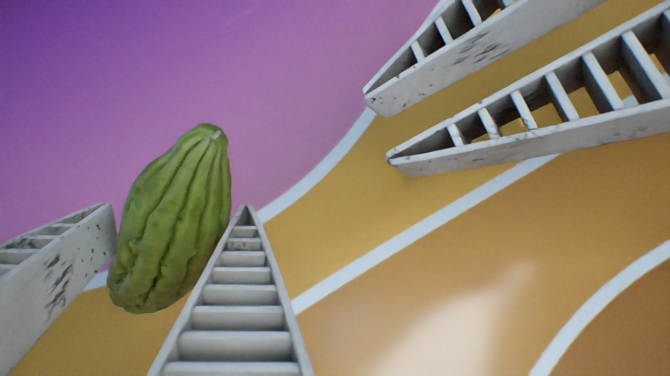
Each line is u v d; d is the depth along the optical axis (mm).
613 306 330
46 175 346
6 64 377
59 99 368
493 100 125
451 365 312
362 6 409
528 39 142
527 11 128
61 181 345
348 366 310
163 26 394
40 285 122
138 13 398
